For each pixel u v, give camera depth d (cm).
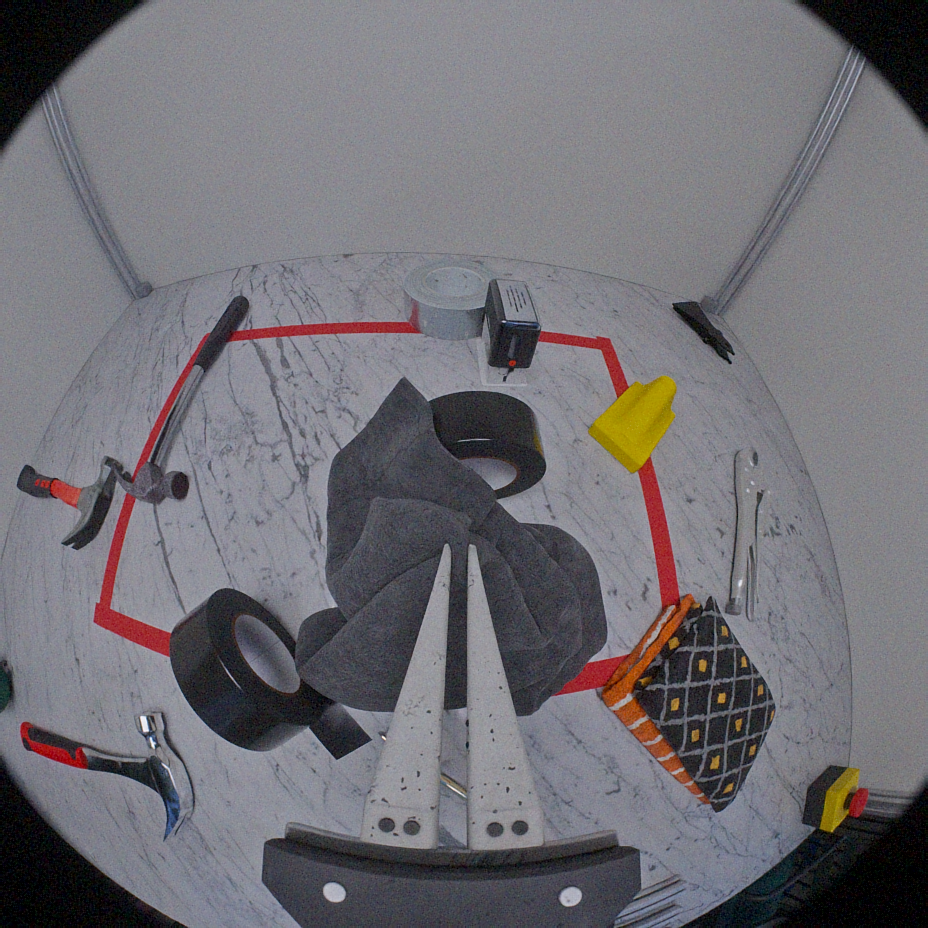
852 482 26.2
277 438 29.1
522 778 6.1
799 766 13.4
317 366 34.2
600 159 32.9
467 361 36.4
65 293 22.9
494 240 47.5
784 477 33.9
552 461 30.9
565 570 24.4
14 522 15.9
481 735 7.4
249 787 13.1
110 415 27.7
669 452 33.2
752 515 28.2
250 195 34.1
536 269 49.9
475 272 38.4
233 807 11.5
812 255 27.7
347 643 15.0
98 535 20.3
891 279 14.6
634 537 27.7
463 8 13.6
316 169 33.2
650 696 17.1
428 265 38.5
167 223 32.5
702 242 42.3
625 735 18.6
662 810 14.2
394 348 36.5
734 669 18.6
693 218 38.5
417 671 9.4
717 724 16.2
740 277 44.2
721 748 14.8
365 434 25.0
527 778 6.1
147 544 21.5
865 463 23.9
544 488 29.4
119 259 32.4
